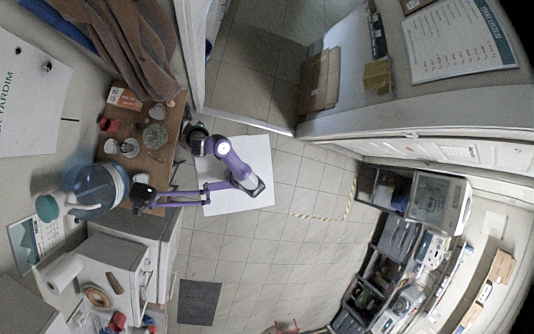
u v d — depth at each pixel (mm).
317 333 2275
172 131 965
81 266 602
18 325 131
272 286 2062
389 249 1808
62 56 417
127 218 1089
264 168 1021
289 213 1938
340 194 2008
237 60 1645
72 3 122
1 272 215
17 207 351
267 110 1756
